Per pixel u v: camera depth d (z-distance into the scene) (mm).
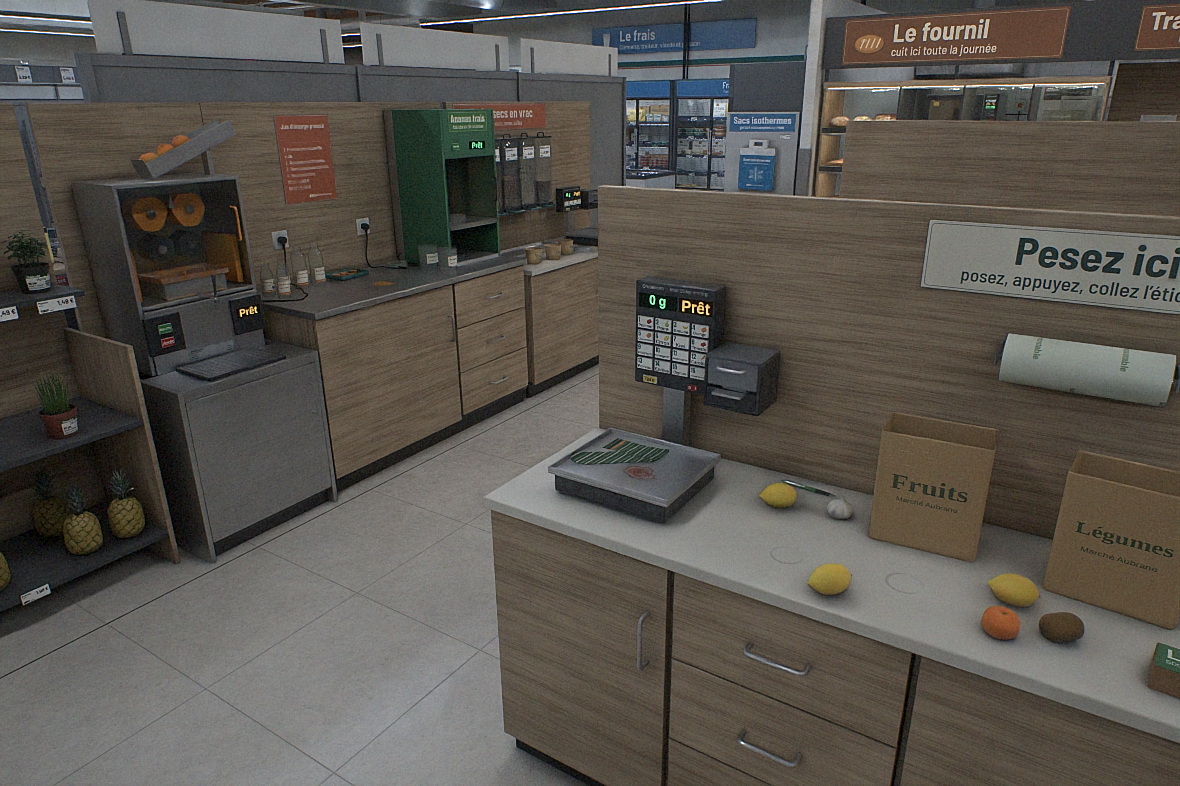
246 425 3098
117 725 2281
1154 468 1420
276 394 3189
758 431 1973
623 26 13082
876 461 1825
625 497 1756
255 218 3608
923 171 3509
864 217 1678
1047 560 1584
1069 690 1235
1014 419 1633
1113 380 1415
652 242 1980
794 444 1928
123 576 3007
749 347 1865
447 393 4091
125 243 2850
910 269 1658
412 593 2888
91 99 3003
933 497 1575
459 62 4629
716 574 1549
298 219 3800
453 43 4561
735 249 1862
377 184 4167
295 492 3359
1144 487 1438
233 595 2885
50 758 2167
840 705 1496
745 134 7530
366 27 4035
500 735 2234
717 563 1583
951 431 1631
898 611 1429
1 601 2608
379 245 4255
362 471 3756
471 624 2712
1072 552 1438
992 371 1629
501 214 4656
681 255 1946
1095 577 1425
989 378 1636
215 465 3016
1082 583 1442
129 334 3026
